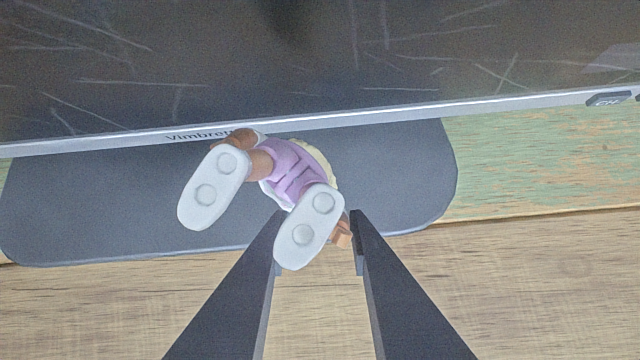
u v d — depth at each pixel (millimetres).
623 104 338
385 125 324
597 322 297
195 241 306
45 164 326
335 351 299
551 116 338
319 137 324
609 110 337
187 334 93
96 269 320
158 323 308
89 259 307
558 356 292
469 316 301
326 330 302
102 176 322
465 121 340
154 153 325
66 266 321
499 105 266
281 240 86
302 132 325
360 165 317
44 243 310
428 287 307
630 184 322
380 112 261
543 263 309
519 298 303
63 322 311
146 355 303
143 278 317
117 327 308
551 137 334
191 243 306
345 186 313
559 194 322
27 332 310
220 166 88
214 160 86
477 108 268
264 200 312
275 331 303
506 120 339
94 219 314
